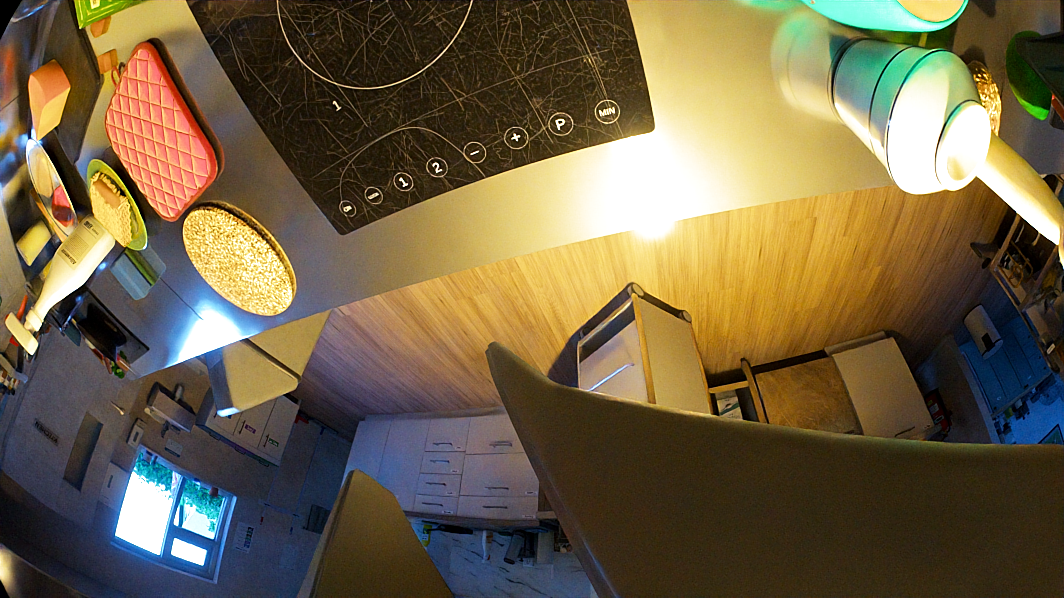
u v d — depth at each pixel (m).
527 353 1.979
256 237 0.292
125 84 0.121
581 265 1.456
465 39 0.174
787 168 0.228
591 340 1.663
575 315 1.705
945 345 1.714
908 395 1.328
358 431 2.745
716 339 1.817
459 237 0.305
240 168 0.236
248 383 0.920
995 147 0.077
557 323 1.759
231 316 0.421
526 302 1.648
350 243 0.311
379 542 0.053
